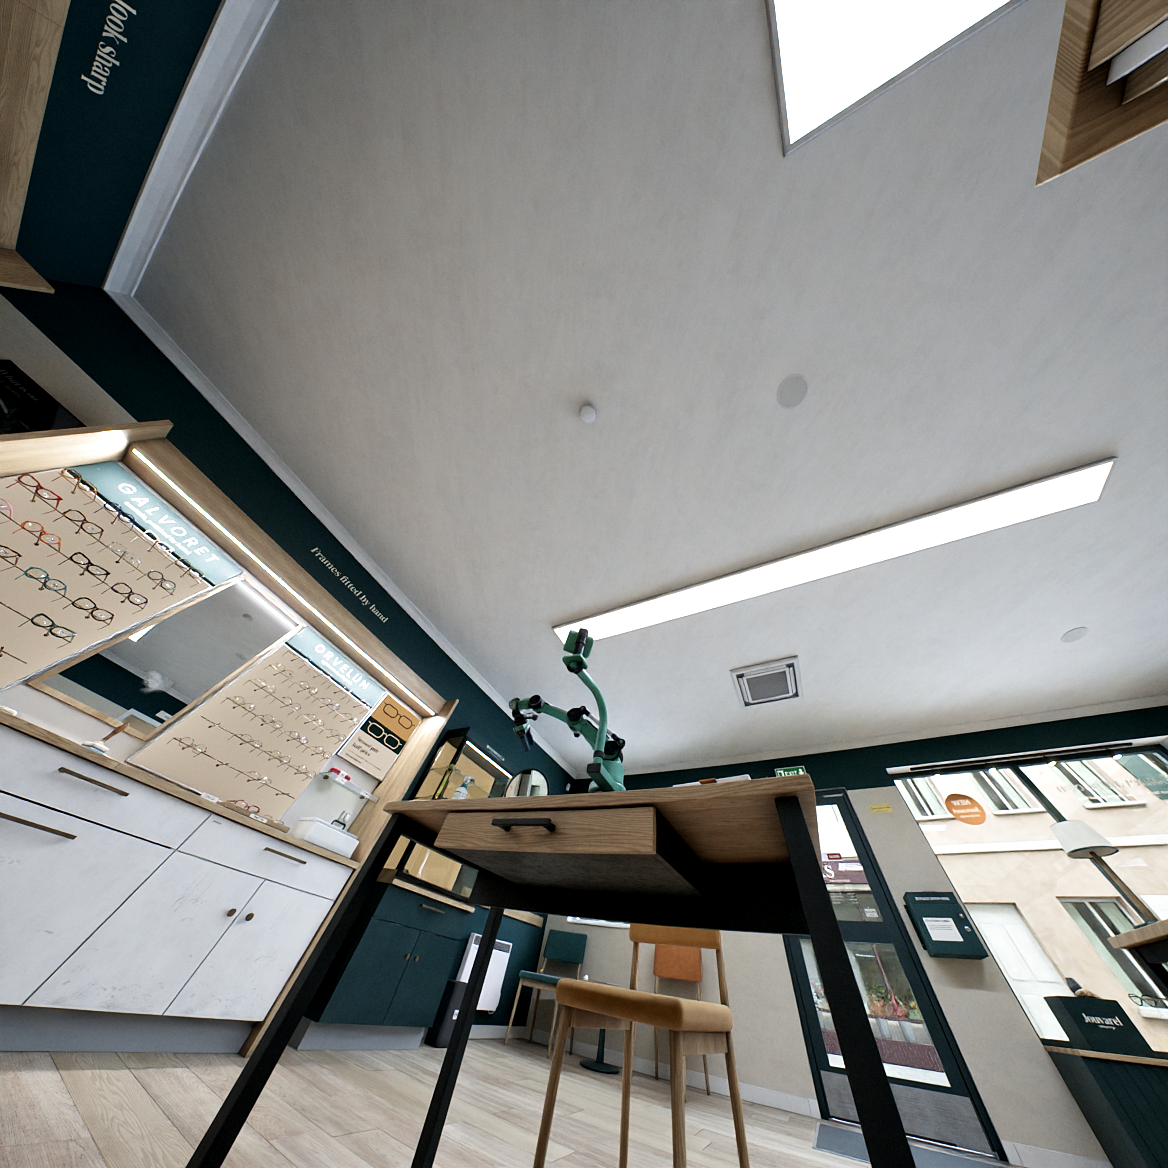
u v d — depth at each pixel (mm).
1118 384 1473
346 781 2087
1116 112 266
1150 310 1303
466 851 732
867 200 1251
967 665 2720
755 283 1465
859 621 2584
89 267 1580
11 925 925
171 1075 995
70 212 1355
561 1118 1361
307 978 608
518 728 1189
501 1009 2724
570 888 849
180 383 1933
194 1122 817
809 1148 1455
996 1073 1767
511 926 3098
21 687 1209
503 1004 2756
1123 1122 1324
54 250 1440
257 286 1683
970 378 1557
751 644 2884
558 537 2469
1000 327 1423
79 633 1350
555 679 3544
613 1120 1440
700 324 1591
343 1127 963
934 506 1966
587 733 1036
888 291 1412
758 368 1672
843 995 334
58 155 1188
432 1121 717
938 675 2835
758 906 688
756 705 3356
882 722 3341
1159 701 2638
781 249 1381
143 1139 716
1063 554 2024
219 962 1279
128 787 1208
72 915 1022
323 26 1127
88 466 1490
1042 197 1168
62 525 1377
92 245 1506
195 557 1780
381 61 1171
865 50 1016
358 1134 948
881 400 1675
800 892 418
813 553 2247
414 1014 1892
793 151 1195
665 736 3982
